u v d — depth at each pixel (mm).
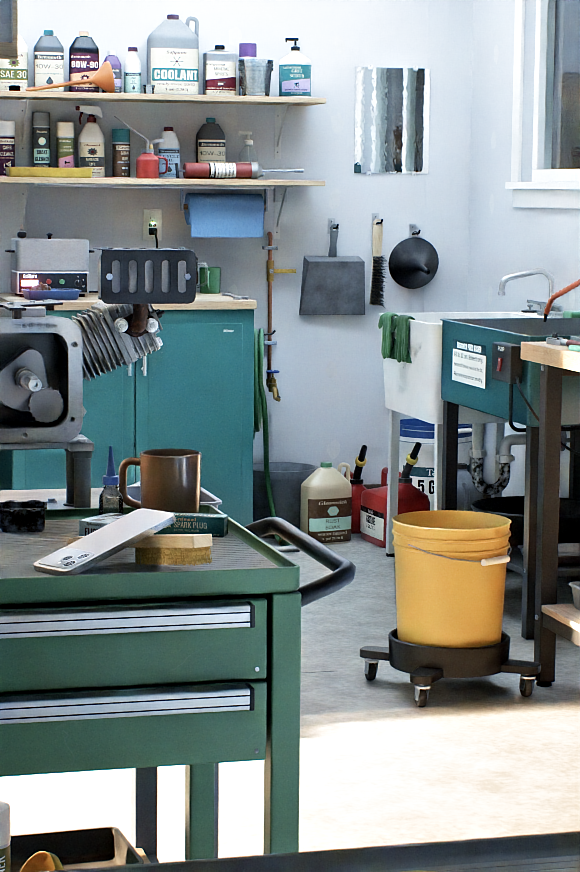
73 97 7298
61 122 7459
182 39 7496
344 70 7796
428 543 5170
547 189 7176
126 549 2519
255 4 7679
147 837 3377
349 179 7851
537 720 5044
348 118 7822
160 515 2424
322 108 7791
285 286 7835
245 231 7602
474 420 6739
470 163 7964
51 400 3035
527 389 5869
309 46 7750
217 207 7564
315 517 7476
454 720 5036
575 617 5197
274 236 7798
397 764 4645
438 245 7972
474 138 7914
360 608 6372
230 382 7202
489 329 6136
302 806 4323
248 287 7798
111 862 3293
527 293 7410
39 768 2286
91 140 7496
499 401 6089
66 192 7580
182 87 7516
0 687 2264
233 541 2581
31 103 7510
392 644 5286
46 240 7243
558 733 4926
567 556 6012
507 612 6334
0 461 7375
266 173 7765
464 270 8012
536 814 4284
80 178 7337
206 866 1268
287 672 2348
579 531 6342
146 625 2272
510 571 7002
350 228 7874
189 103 7659
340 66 7790
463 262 8007
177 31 7498
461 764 4651
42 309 3018
